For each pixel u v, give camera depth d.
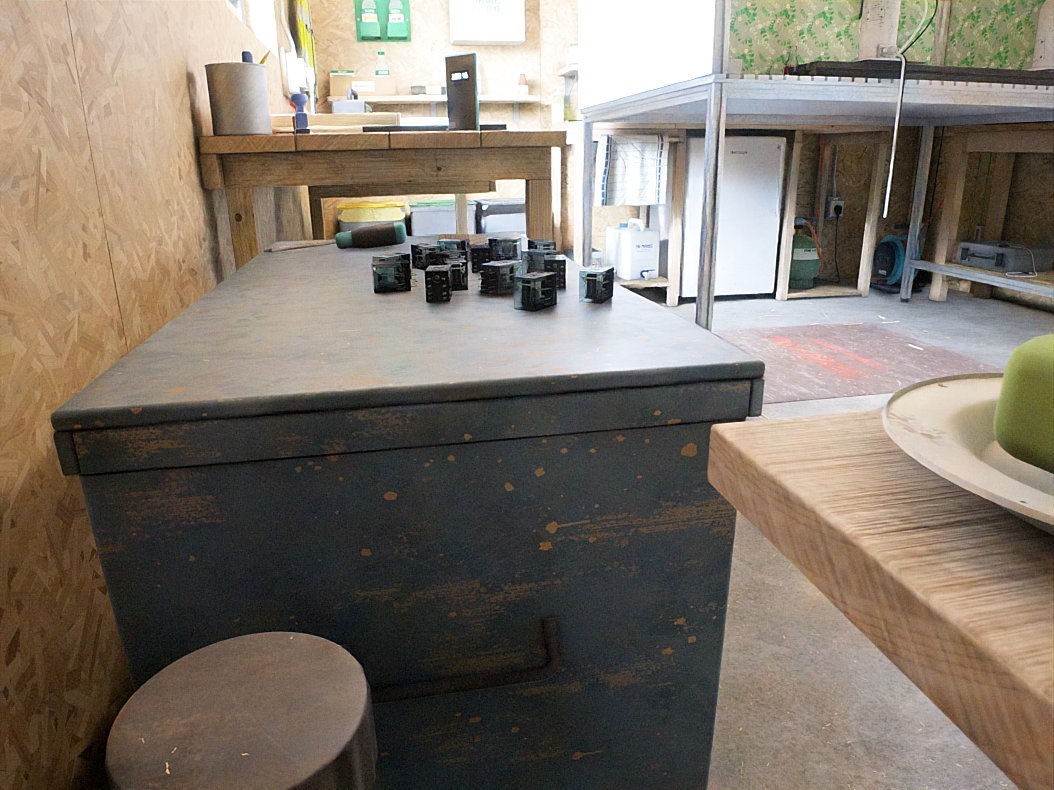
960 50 3.050
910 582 0.133
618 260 3.575
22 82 0.598
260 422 0.393
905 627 0.134
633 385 0.430
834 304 3.472
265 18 2.216
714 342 0.488
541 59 3.497
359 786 0.243
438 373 0.427
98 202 0.755
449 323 0.557
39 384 0.600
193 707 0.249
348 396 0.398
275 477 0.411
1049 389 0.146
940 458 0.154
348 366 0.445
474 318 0.573
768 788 0.805
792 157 3.349
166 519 0.406
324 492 0.420
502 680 0.461
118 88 0.831
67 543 0.628
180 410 0.382
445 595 0.458
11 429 0.549
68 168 0.684
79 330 0.688
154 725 0.240
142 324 0.869
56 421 0.371
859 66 1.829
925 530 0.151
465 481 0.435
